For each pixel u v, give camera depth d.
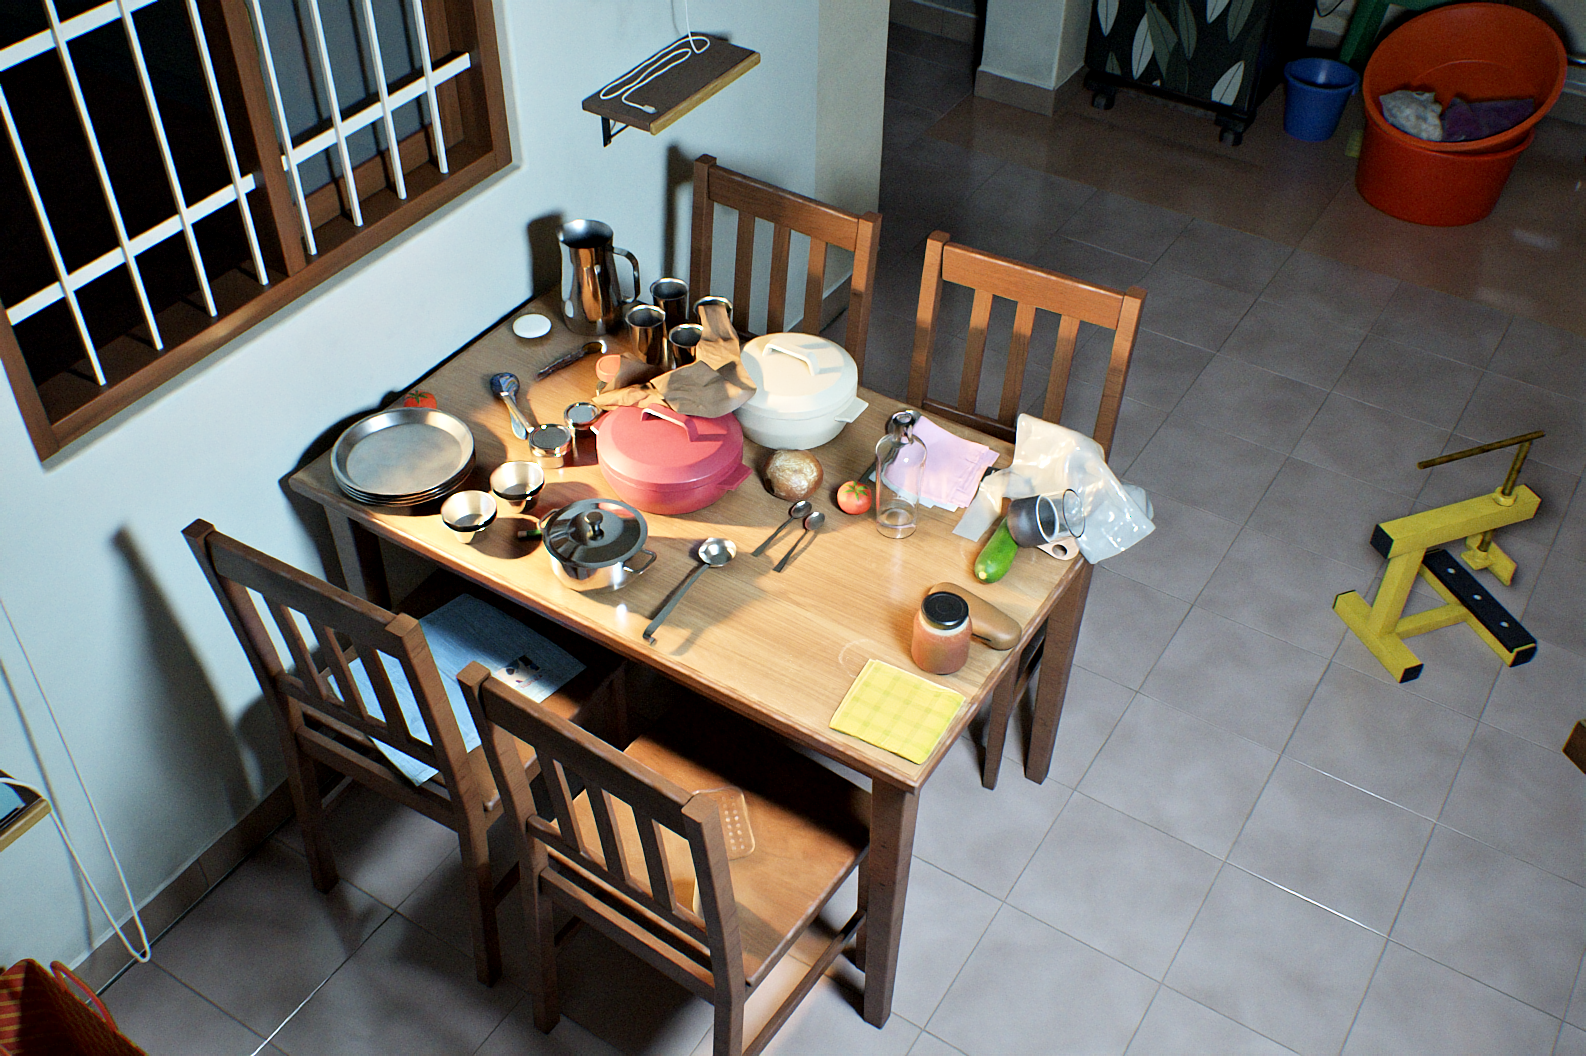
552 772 2.152
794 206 3.027
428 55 2.667
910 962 2.822
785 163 3.756
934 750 2.223
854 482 2.580
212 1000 2.753
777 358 2.705
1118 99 5.251
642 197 3.287
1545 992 2.794
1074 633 2.830
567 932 2.636
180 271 4.435
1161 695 3.299
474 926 2.678
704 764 2.578
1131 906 2.915
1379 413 4.015
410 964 2.809
